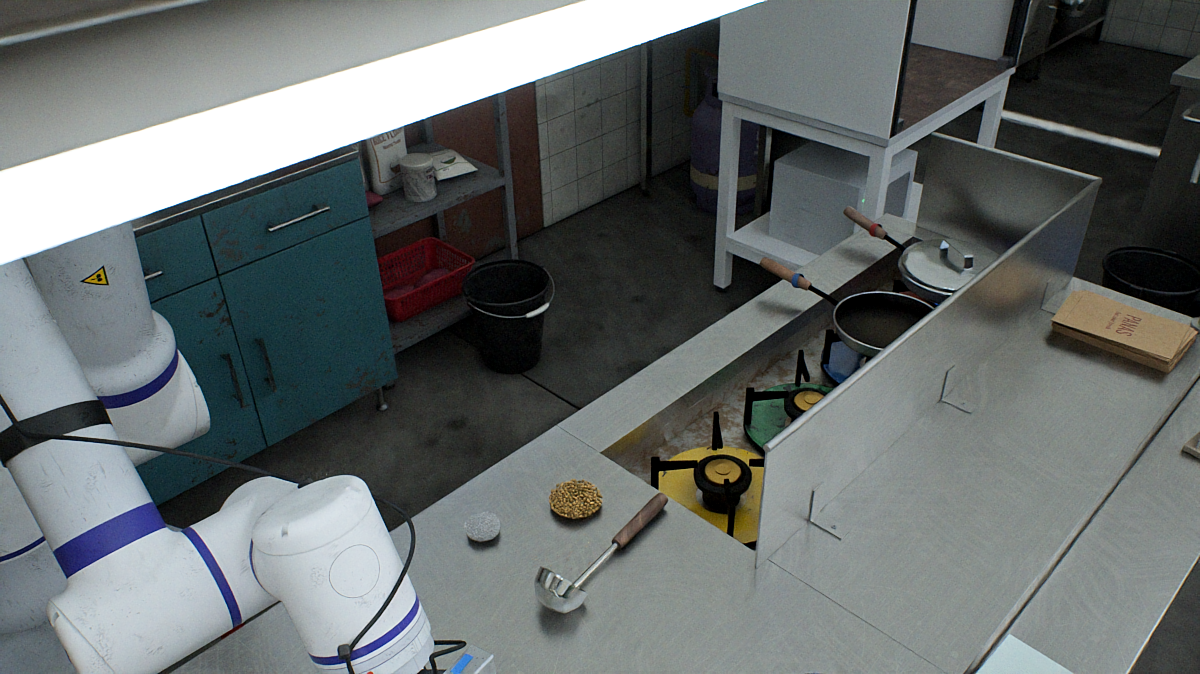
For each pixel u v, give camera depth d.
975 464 1.448
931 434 1.508
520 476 1.448
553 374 3.096
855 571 1.279
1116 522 1.390
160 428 1.312
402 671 0.797
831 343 1.761
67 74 0.225
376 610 0.780
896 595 1.244
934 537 1.327
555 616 1.227
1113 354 1.676
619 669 1.159
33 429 0.792
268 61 0.260
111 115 0.236
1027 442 1.488
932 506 1.377
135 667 0.785
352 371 2.749
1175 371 1.632
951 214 2.015
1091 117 4.806
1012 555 1.296
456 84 0.324
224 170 0.276
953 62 3.276
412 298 3.086
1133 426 1.514
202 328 2.350
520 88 3.557
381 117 0.308
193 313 2.317
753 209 4.044
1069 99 5.019
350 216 2.540
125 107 0.238
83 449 0.807
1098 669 1.185
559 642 1.193
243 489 0.919
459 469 2.726
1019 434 1.504
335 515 0.760
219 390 2.453
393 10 0.282
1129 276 3.084
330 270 2.560
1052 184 1.836
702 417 1.682
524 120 3.633
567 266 3.676
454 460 2.758
